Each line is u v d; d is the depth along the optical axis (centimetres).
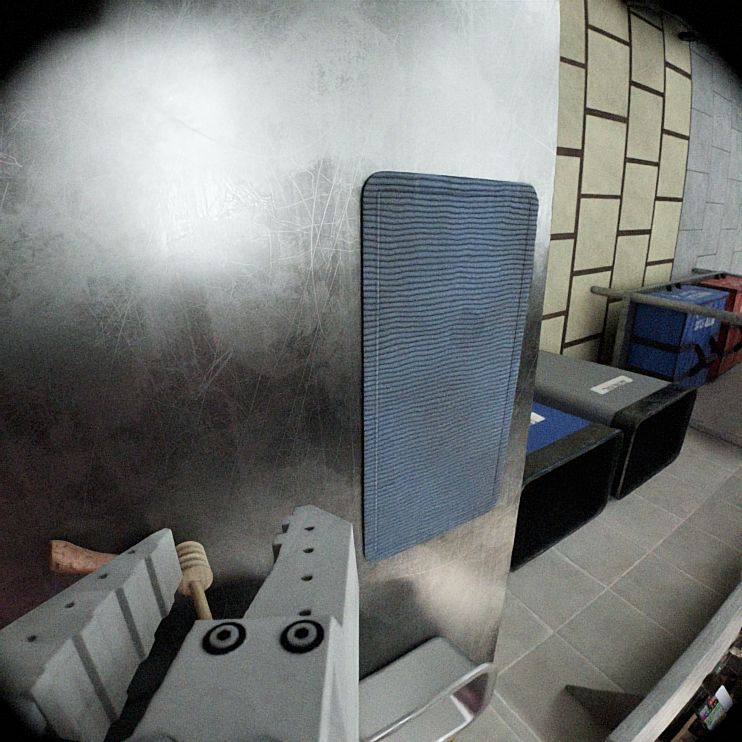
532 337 34.4
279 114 19.3
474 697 41.4
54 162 15.4
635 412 118.2
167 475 22.4
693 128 193.5
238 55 17.4
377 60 20.6
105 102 15.6
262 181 20.0
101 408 19.6
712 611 88.6
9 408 17.4
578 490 127.0
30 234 15.8
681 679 60.7
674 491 130.8
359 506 30.6
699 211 220.8
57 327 17.5
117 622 7.3
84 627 6.3
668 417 142.8
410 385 28.9
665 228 205.5
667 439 144.9
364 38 19.9
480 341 31.0
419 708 33.6
